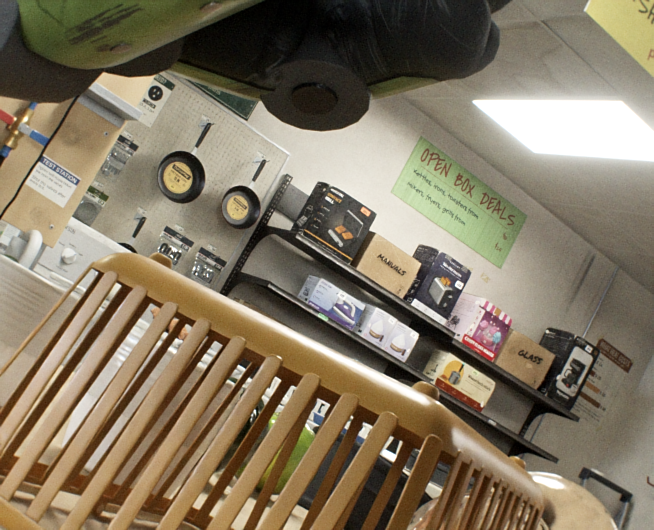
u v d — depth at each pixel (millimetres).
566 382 6585
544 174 6222
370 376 239
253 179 5679
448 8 122
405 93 6134
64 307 462
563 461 7229
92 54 99
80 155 2556
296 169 5942
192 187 5535
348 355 6260
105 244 2895
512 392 6915
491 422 6287
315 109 134
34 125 2491
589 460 7355
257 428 395
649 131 4858
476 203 6569
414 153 6302
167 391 247
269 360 243
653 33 3046
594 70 4535
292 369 241
